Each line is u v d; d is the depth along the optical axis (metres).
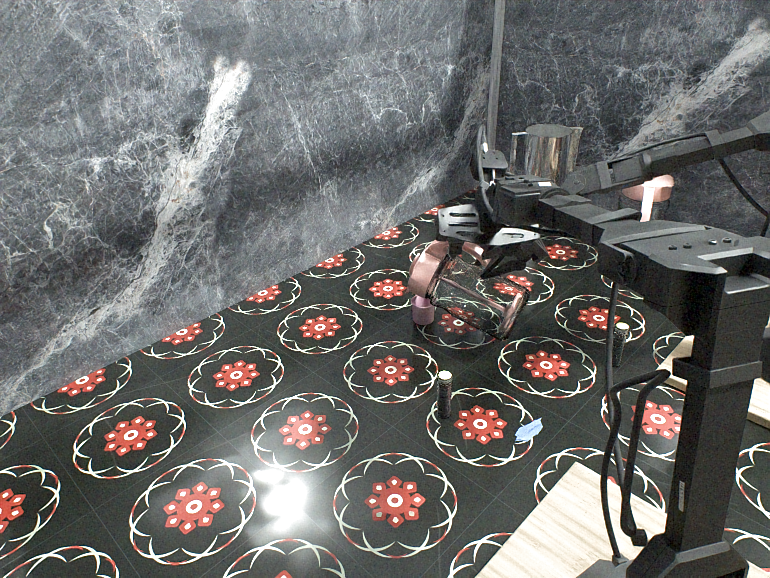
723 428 0.442
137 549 0.739
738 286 0.401
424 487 0.803
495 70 1.572
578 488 0.773
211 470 0.843
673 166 0.845
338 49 1.189
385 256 1.384
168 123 0.987
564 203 0.603
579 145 1.507
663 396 0.940
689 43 1.238
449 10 1.384
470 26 1.459
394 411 0.933
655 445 0.853
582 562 0.683
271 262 1.260
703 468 0.454
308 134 1.210
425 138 1.486
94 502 0.804
